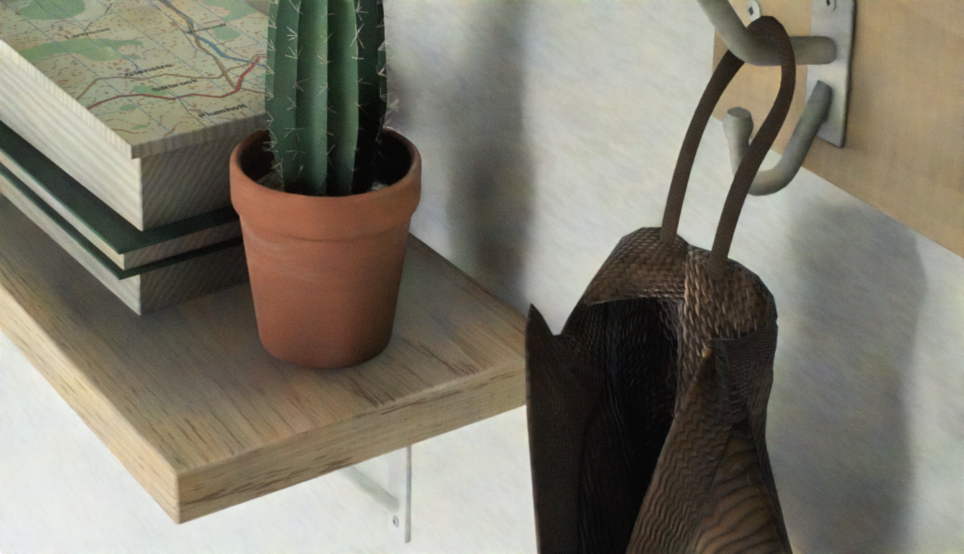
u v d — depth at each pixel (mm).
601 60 956
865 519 861
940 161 767
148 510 1478
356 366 991
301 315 973
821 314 863
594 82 963
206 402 957
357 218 950
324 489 1250
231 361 990
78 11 1129
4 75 1105
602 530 835
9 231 1099
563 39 977
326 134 951
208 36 1100
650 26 923
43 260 1072
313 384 975
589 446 820
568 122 985
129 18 1121
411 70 1090
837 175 814
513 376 1004
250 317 1028
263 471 932
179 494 909
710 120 900
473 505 1114
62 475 1608
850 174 808
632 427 854
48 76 1046
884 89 784
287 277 966
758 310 773
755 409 789
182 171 1015
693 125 793
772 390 897
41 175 1062
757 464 795
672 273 794
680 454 772
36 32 1100
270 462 933
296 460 941
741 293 774
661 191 936
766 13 832
